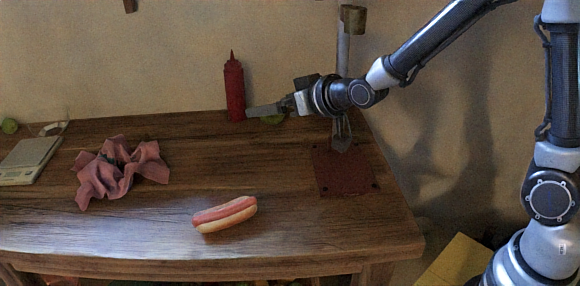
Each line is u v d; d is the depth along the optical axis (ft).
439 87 3.460
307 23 3.056
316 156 2.609
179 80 3.277
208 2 2.902
